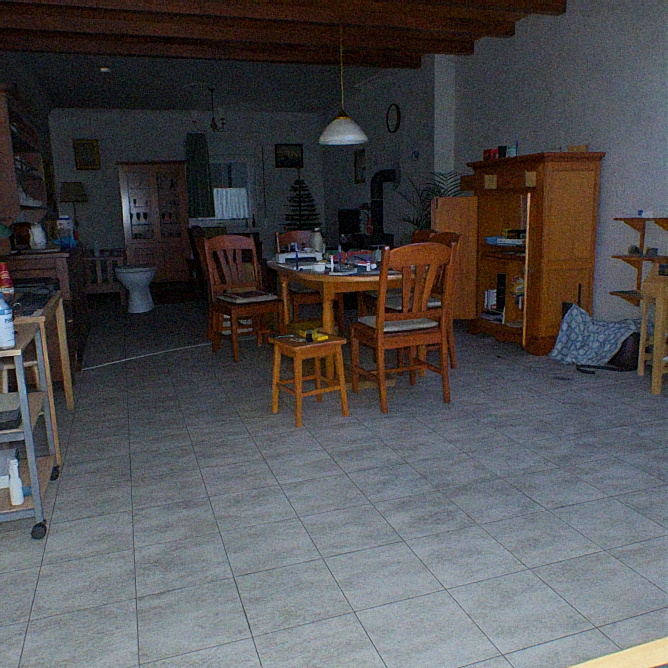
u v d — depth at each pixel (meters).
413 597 1.886
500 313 5.390
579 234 4.677
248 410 3.676
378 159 8.042
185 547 2.204
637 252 4.292
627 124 4.417
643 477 2.646
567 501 2.456
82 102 8.952
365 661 1.628
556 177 4.522
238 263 5.185
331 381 3.582
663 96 4.110
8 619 1.840
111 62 6.613
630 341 4.225
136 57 6.430
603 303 4.799
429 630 1.739
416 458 2.913
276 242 5.571
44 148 8.544
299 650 1.675
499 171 5.003
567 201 4.590
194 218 10.504
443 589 1.921
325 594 1.914
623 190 4.507
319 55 6.353
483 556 2.093
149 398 3.969
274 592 1.931
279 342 3.417
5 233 3.498
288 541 2.223
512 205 5.511
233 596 1.917
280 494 2.589
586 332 4.515
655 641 0.651
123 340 5.782
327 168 10.741
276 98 9.097
